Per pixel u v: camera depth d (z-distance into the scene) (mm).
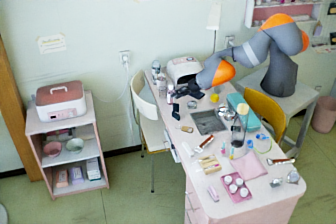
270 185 1402
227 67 1627
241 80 2217
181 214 2140
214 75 1643
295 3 2067
